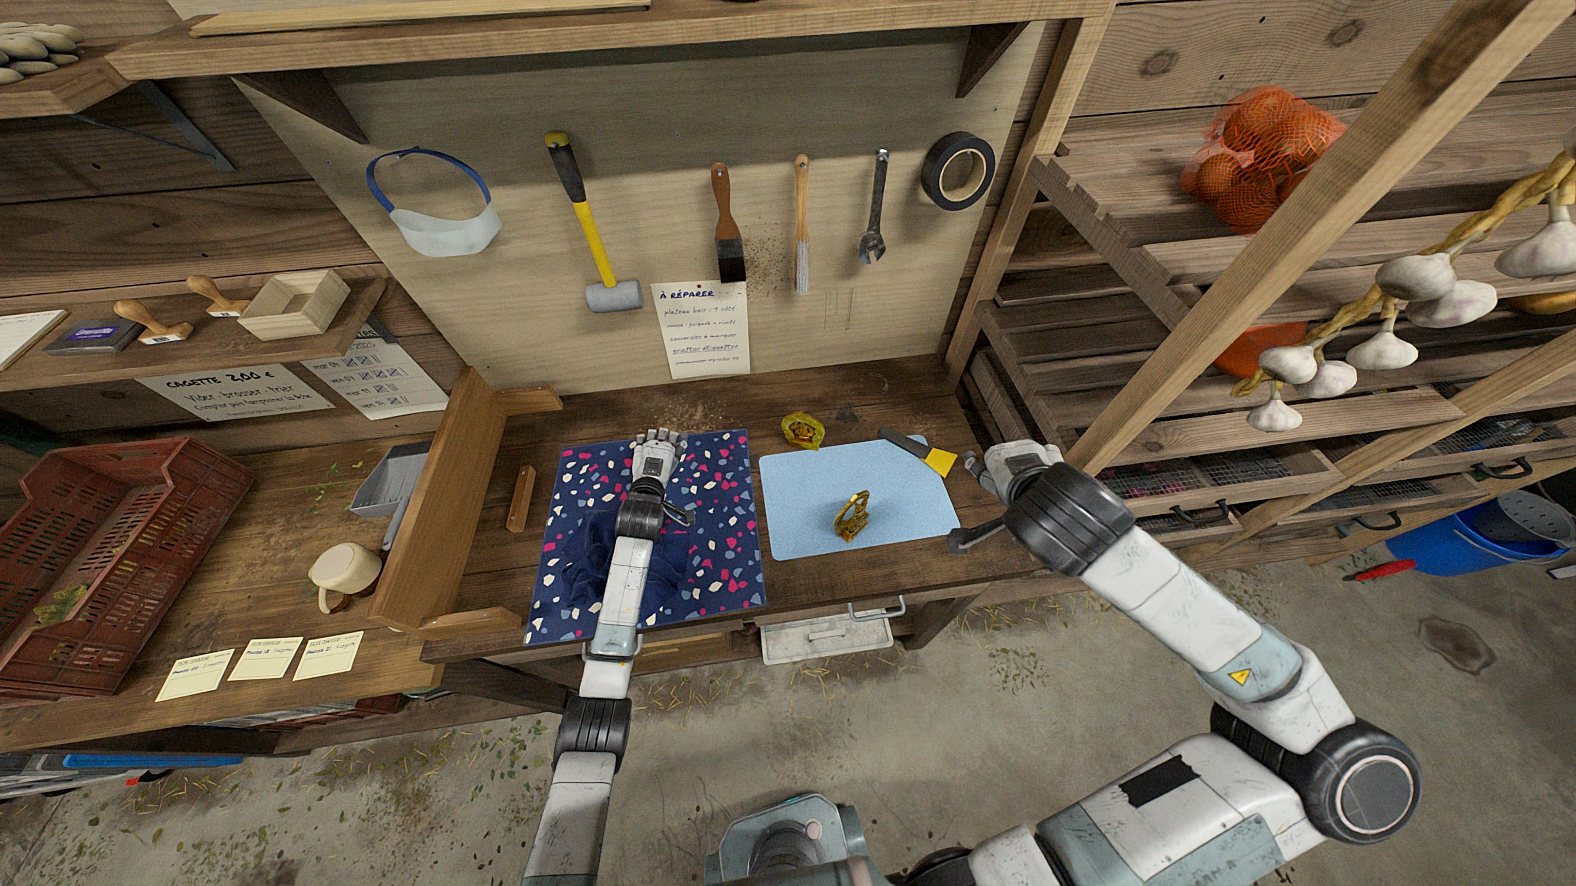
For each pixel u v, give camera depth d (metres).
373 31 0.510
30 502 0.982
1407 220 0.649
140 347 0.778
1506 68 0.342
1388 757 0.360
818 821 1.184
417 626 0.778
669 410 1.144
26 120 0.647
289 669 0.906
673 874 1.295
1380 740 0.360
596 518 0.942
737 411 1.138
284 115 0.658
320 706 1.221
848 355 1.209
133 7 0.577
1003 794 1.384
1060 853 0.397
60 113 0.492
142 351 0.772
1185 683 1.546
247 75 0.525
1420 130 0.373
